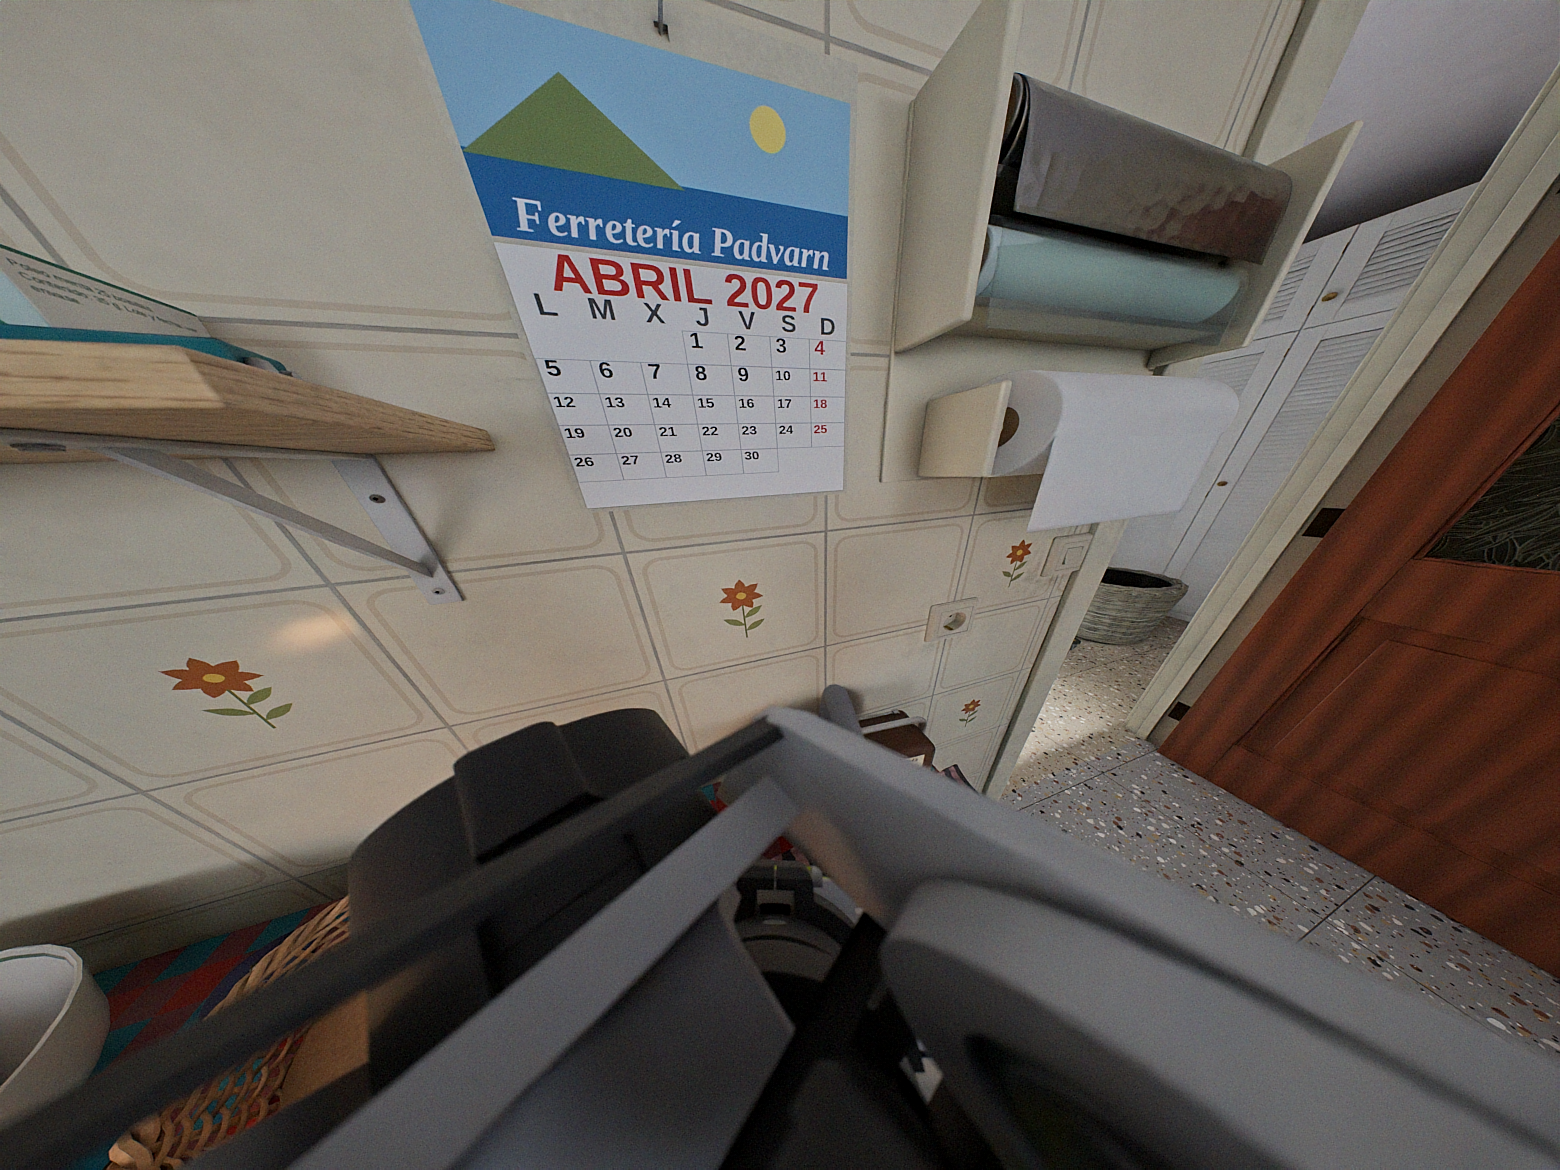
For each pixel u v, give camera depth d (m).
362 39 0.154
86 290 0.134
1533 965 0.645
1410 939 0.687
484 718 0.324
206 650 0.235
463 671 0.297
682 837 0.061
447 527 0.247
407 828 0.056
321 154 0.164
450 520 0.246
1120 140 0.210
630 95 0.183
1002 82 0.174
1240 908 0.745
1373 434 0.698
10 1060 0.245
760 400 0.269
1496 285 0.573
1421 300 0.628
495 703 0.320
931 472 0.327
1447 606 0.647
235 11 0.143
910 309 0.257
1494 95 0.967
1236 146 0.303
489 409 0.225
